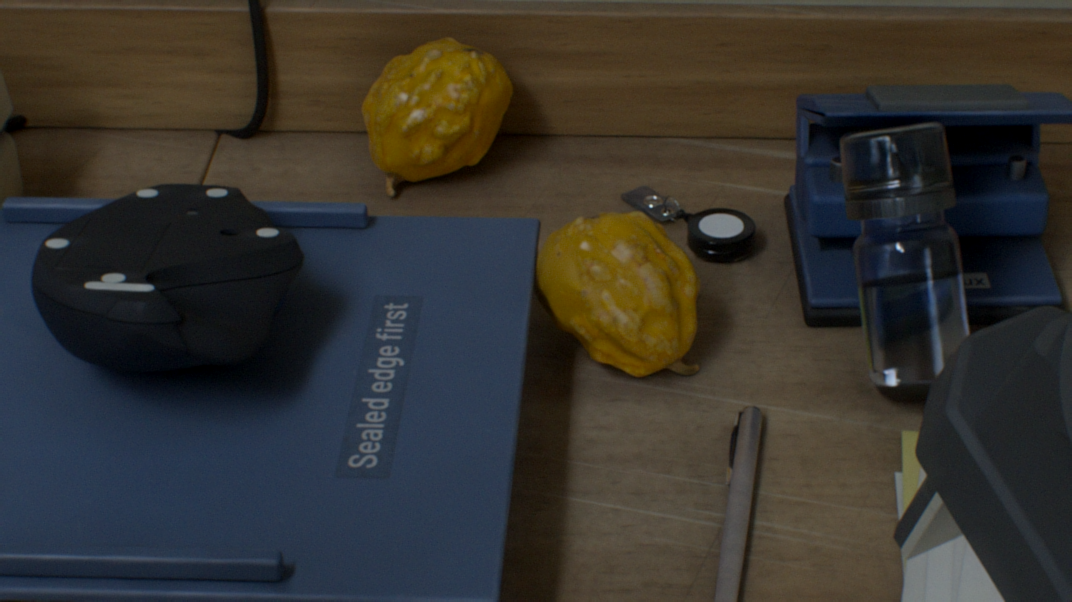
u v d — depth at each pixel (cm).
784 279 95.9
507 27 103.7
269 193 102.5
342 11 103.6
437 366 82.6
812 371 90.0
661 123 106.4
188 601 71.8
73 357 83.3
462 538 74.0
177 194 87.0
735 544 79.2
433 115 99.3
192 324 76.6
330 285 87.5
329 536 74.1
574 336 92.2
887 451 85.3
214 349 77.0
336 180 103.5
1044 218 93.9
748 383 89.3
